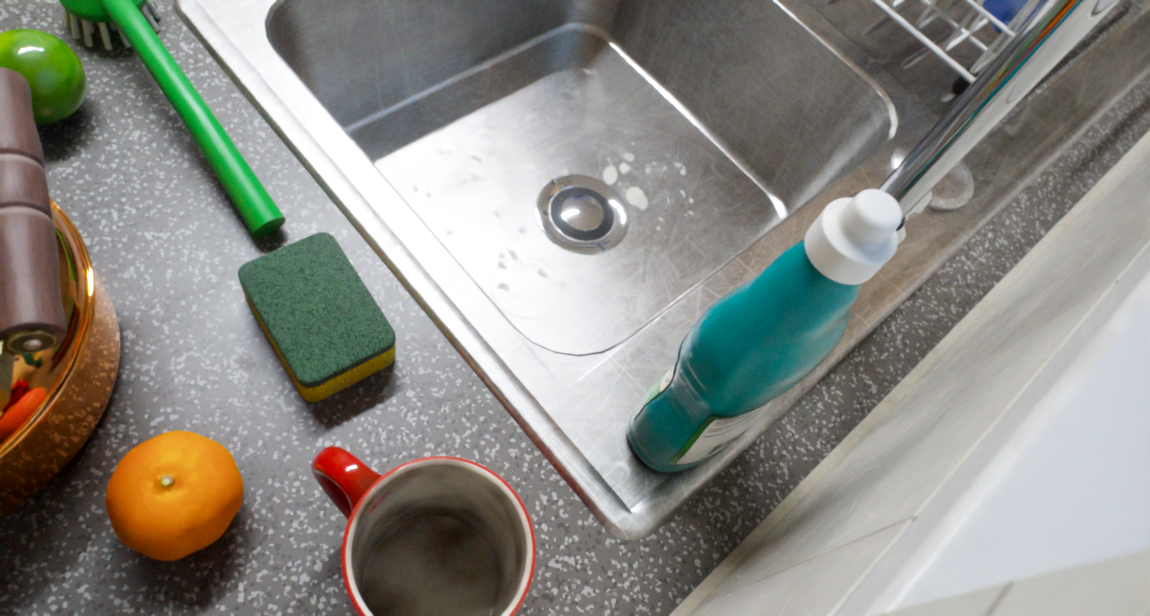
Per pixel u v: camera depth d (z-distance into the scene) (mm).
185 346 442
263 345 451
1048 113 681
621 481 449
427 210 707
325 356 423
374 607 389
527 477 442
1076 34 340
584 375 477
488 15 758
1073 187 645
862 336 529
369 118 743
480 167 742
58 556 380
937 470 272
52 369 351
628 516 438
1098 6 327
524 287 687
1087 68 724
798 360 340
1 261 303
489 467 441
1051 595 137
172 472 360
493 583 405
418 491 371
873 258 287
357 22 651
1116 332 257
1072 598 130
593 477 445
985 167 633
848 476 402
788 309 316
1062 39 343
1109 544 218
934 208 598
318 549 403
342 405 442
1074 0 330
